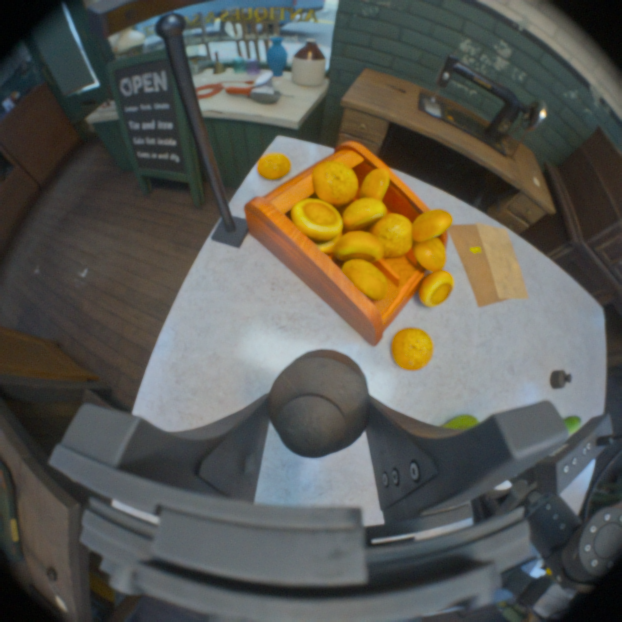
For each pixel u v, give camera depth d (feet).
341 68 2.494
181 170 3.461
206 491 0.187
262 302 1.276
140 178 3.766
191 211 4.158
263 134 2.924
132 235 3.955
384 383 1.204
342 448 0.400
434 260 1.151
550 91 1.267
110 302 3.571
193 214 4.140
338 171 1.030
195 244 3.968
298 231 1.026
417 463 0.201
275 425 0.421
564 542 0.239
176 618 1.847
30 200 3.918
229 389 1.145
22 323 3.225
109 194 4.230
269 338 1.228
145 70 1.840
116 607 1.001
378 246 1.020
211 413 1.105
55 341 3.224
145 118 2.587
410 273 1.276
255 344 1.215
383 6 1.345
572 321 1.434
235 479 0.257
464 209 1.597
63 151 4.242
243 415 0.322
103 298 3.578
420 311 1.326
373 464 0.363
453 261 1.443
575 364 1.320
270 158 1.425
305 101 2.703
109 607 1.133
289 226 1.022
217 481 0.208
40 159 3.557
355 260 1.100
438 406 1.184
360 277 1.022
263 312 1.262
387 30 1.684
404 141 3.424
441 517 0.174
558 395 1.236
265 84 2.371
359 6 1.433
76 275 3.649
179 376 1.140
